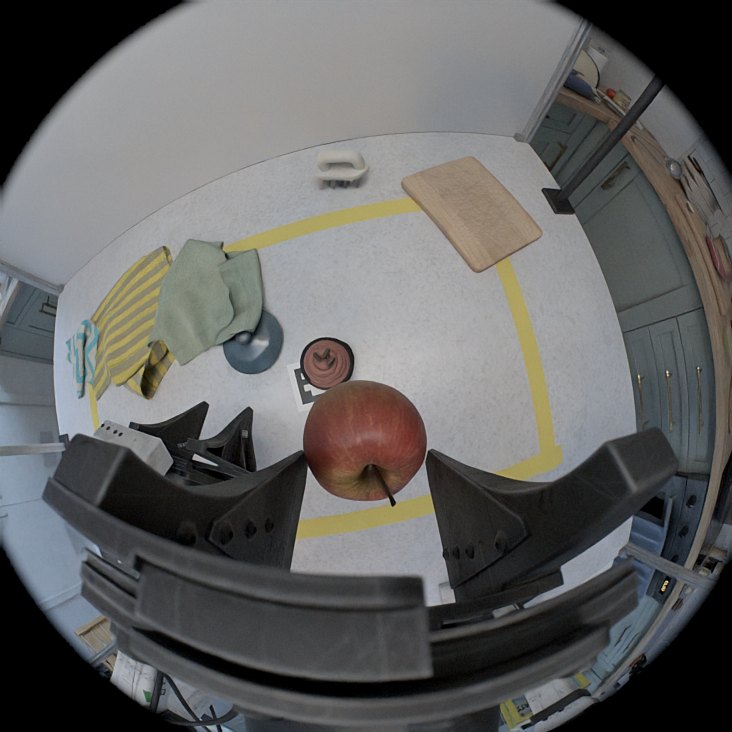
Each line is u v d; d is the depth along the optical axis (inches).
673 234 13.78
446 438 14.64
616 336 15.21
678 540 12.24
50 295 20.45
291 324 15.23
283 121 13.22
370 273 15.51
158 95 6.18
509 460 14.48
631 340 26.81
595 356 15.06
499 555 2.23
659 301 19.83
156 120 8.06
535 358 15.03
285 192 16.14
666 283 17.91
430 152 16.54
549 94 10.05
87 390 14.83
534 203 16.17
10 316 14.04
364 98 12.67
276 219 15.92
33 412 28.37
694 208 10.60
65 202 8.03
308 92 11.18
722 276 8.98
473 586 2.77
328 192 16.10
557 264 15.67
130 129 7.28
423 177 15.56
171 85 6.03
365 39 7.29
